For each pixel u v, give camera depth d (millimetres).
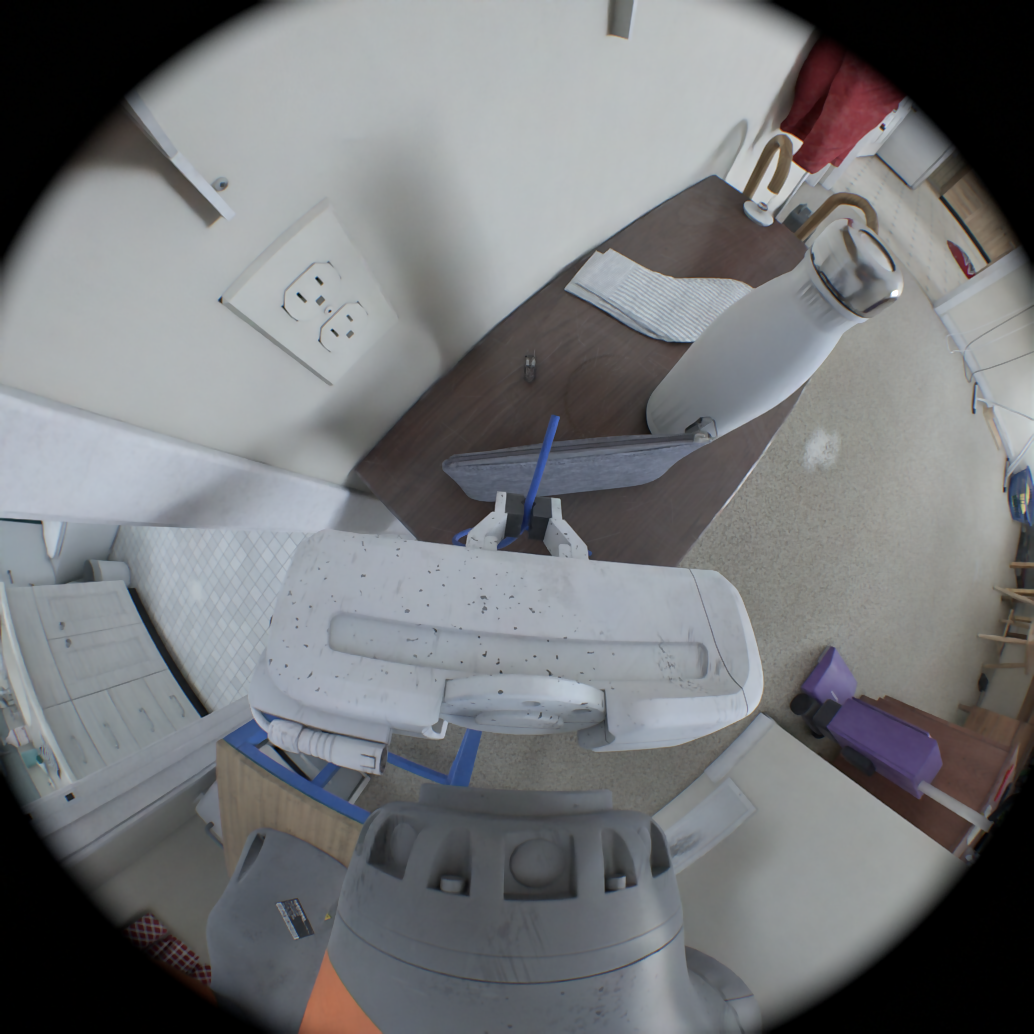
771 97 196
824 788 576
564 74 108
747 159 363
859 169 1165
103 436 87
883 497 1051
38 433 53
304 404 216
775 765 794
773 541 1068
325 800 349
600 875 50
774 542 1068
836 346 1096
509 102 116
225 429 169
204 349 121
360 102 75
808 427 1084
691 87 151
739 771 898
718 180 344
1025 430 728
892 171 1164
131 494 119
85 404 76
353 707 96
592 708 101
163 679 963
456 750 1070
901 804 473
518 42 76
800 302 113
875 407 1073
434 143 120
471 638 120
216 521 197
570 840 58
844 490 1063
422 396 343
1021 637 734
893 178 1157
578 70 108
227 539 1146
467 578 134
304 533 1133
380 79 69
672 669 119
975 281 629
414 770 940
